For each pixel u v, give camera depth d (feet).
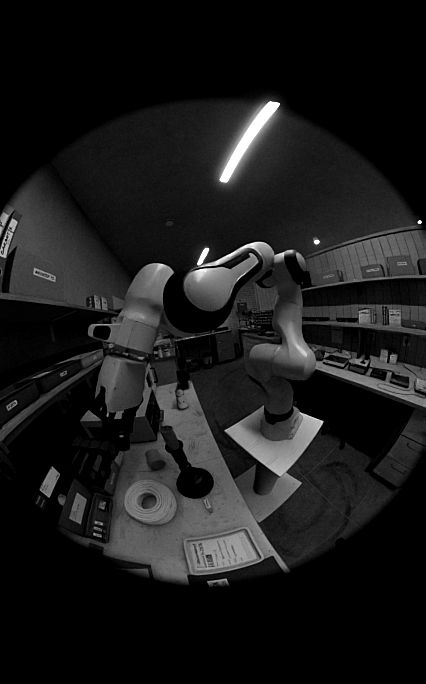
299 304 1.311
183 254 6.868
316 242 4.977
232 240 5.942
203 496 0.847
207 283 0.542
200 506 0.723
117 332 0.646
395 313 1.179
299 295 1.328
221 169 1.657
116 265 4.955
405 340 0.997
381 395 1.085
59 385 0.901
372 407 2.059
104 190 1.377
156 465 1.211
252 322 13.751
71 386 1.128
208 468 1.245
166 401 3.026
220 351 11.743
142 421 1.689
